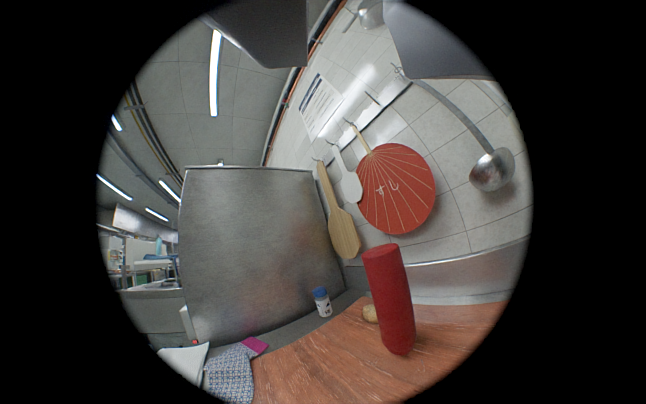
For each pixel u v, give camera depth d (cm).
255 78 82.5
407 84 19.8
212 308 19.9
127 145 51.6
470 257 12.4
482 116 8.8
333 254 47.1
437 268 18.1
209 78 59.3
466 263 12.9
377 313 11.5
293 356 13.9
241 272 28.6
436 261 18.8
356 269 39.4
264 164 168.4
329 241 48.7
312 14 36.6
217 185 34.2
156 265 55.6
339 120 44.6
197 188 30.0
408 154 22.5
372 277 12.5
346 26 27.4
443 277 16.5
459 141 14.5
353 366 9.7
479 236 12.1
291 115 87.0
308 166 67.9
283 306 29.8
